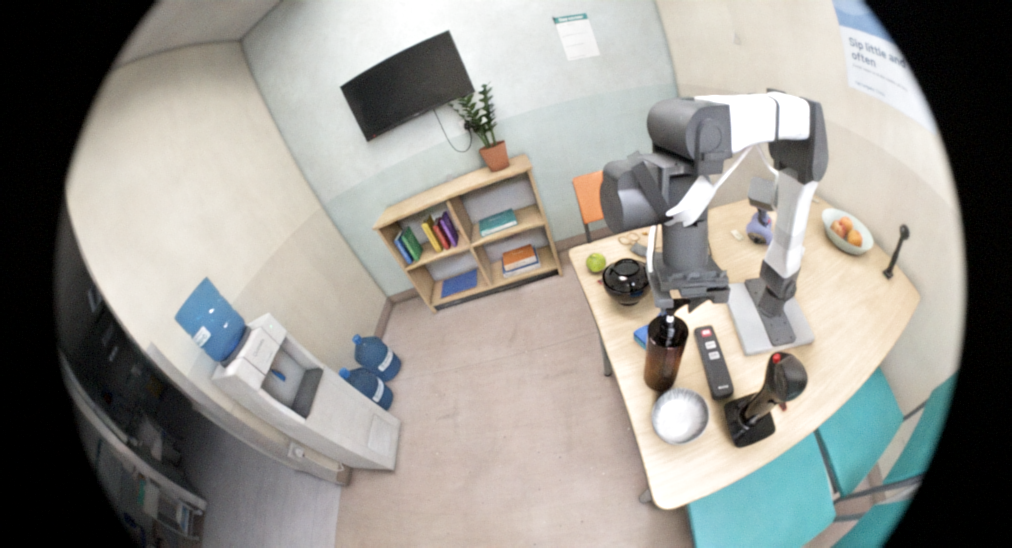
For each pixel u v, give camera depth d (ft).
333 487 3.827
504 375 4.869
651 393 1.529
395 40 3.595
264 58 2.986
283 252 4.259
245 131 3.275
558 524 2.720
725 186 4.345
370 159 5.149
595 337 4.823
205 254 2.495
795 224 0.911
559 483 3.172
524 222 5.614
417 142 5.060
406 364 5.842
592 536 2.454
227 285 2.874
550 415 4.021
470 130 4.937
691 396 1.327
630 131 5.106
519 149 5.346
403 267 5.867
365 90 3.996
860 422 0.889
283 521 3.175
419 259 5.950
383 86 4.013
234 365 2.082
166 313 1.665
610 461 3.174
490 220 5.863
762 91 2.244
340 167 5.145
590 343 4.768
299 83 3.694
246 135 3.317
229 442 5.347
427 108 4.433
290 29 2.759
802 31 0.841
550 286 6.213
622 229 0.821
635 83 4.393
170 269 1.812
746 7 1.387
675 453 1.198
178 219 1.962
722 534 1.131
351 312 5.929
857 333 0.932
